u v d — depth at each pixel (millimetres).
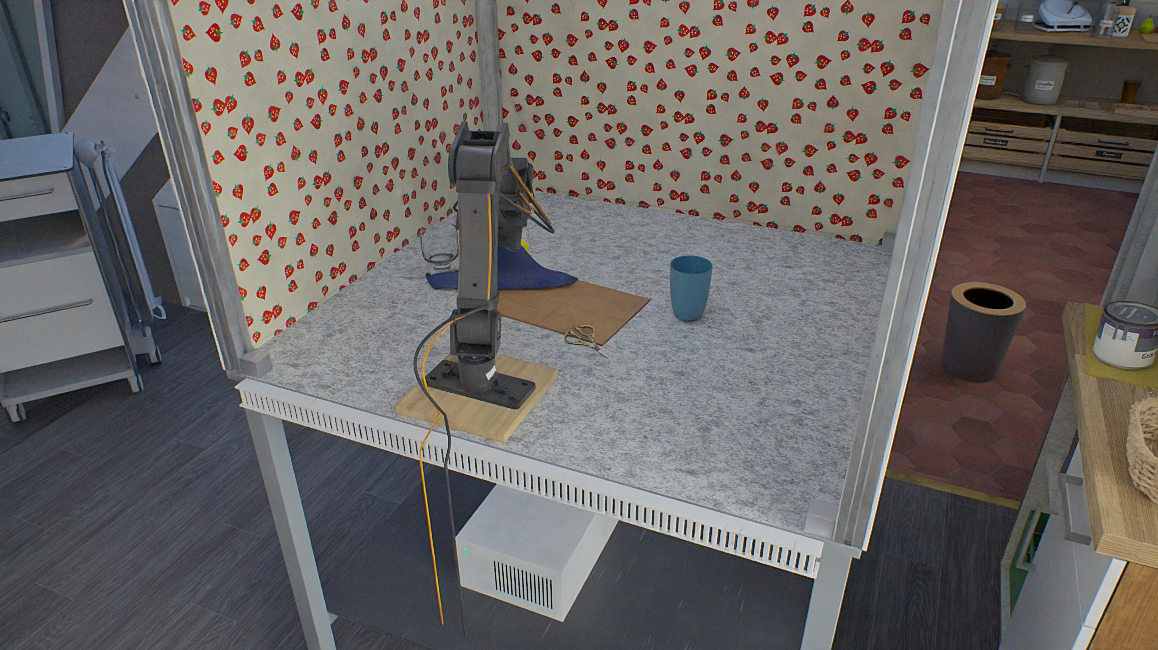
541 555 1810
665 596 1908
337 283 1765
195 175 1314
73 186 2596
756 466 1275
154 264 3543
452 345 1378
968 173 4974
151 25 1190
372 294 1764
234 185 1445
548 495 1279
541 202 2208
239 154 1441
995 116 5103
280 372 1506
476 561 1868
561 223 2087
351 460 2692
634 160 2119
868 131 1855
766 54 1864
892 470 2635
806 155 1936
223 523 2445
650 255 1924
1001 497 2525
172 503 2520
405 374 1499
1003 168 4904
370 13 1689
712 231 2040
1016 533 2040
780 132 1935
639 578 1955
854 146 1882
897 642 2073
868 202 1930
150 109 3101
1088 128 4959
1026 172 4864
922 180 864
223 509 2497
